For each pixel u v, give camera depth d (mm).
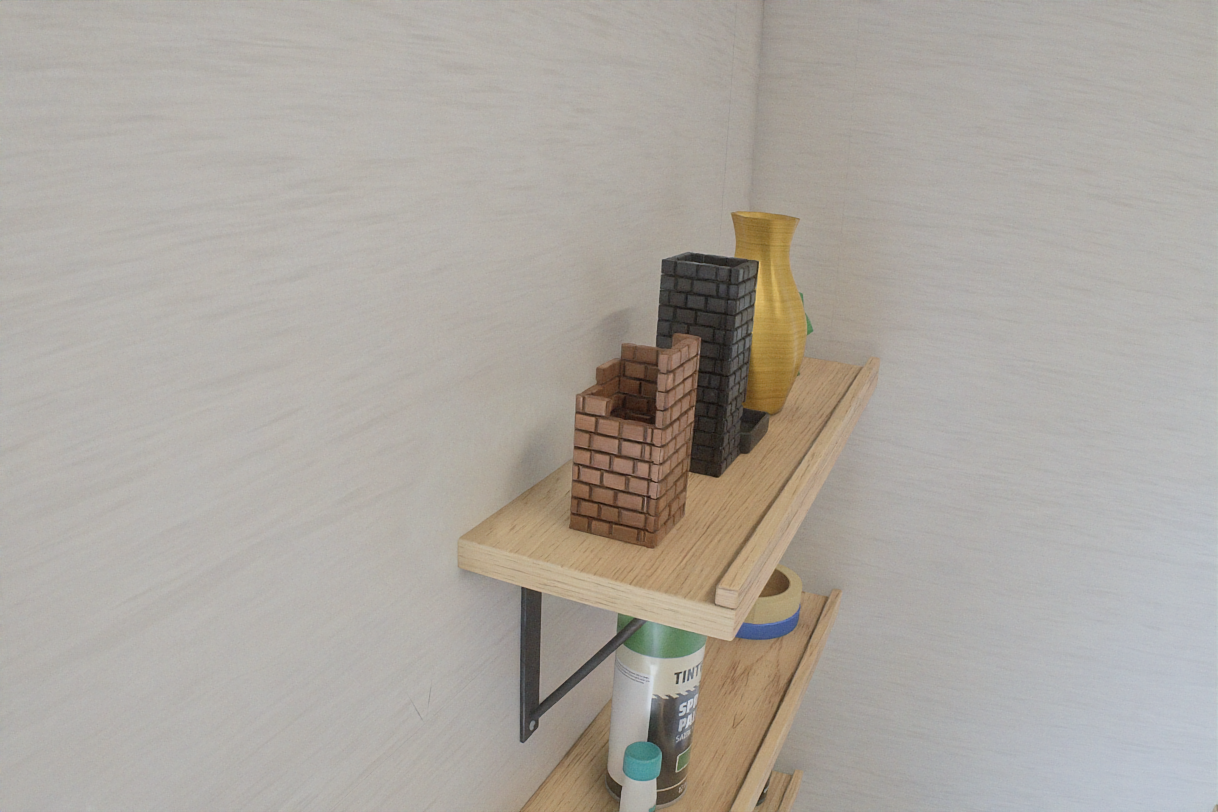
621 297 657
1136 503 852
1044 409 872
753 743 739
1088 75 767
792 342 707
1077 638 912
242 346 318
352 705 420
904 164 868
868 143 877
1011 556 923
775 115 904
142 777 288
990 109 817
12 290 218
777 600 903
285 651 367
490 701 567
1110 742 921
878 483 965
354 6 333
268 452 341
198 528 309
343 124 345
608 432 488
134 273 262
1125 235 793
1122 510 860
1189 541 835
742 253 708
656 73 643
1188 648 858
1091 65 762
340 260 362
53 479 243
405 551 447
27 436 231
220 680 328
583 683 725
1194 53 712
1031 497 899
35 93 209
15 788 230
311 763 392
